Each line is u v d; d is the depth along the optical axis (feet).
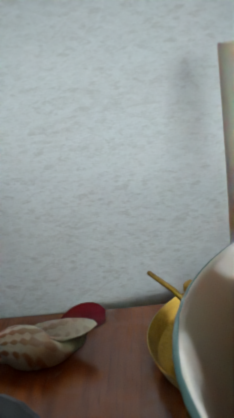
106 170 1.216
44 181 1.231
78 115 1.170
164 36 1.099
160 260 1.297
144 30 1.096
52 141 1.195
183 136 1.179
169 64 1.121
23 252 1.303
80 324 1.119
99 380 1.029
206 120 1.163
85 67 1.130
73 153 1.204
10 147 1.203
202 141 1.181
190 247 1.280
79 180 1.227
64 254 1.300
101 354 1.112
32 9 1.087
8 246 1.298
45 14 1.091
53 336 1.101
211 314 0.707
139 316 1.236
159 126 1.173
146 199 1.239
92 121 1.174
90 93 1.151
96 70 1.132
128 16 1.086
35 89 1.152
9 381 1.060
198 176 1.213
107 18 1.090
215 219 1.251
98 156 1.204
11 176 1.230
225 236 1.266
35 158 1.211
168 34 1.097
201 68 1.121
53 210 1.258
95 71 1.132
